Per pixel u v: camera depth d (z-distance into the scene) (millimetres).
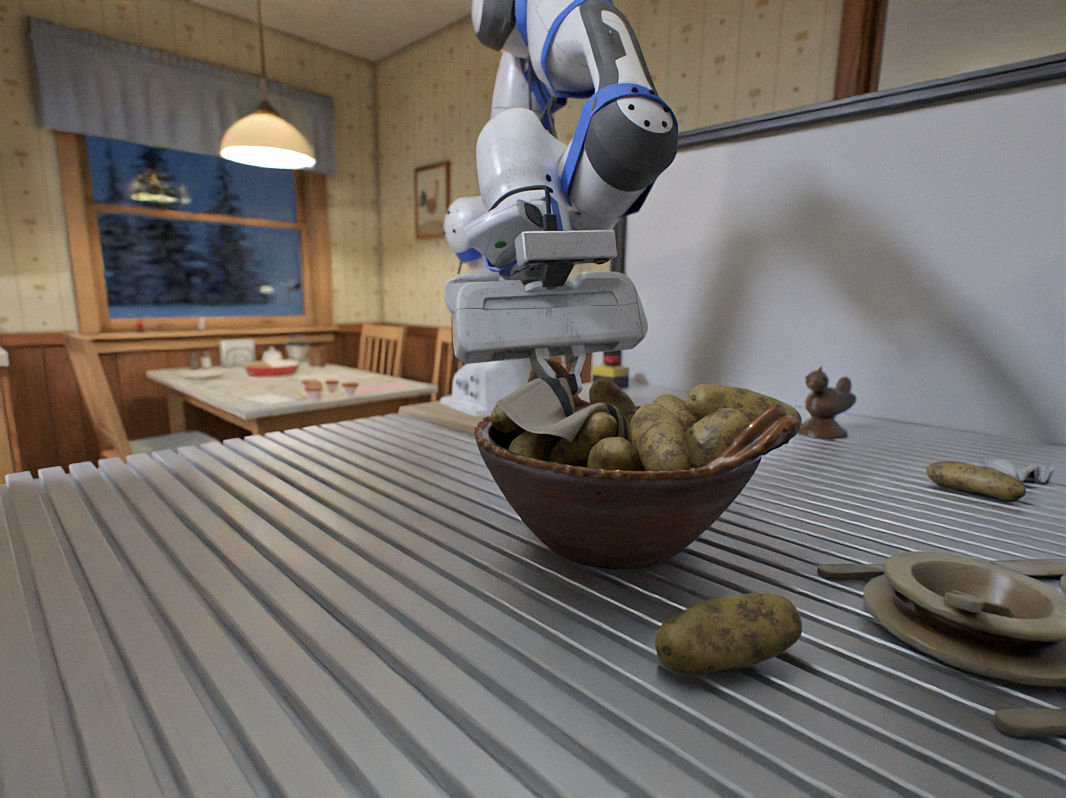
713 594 456
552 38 676
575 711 326
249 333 2972
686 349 1421
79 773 293
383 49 3123
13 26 2222
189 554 510
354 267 3384
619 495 416
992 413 1009
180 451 835
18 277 2333
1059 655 364
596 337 569
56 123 2303
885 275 1100
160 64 2518
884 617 404
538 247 498
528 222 527
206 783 275
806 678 357
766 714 329
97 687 339
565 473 420
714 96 1941
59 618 408
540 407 532
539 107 931
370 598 458
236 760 289
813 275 1191
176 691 337
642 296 1493
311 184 3149
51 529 557
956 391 1042
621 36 618
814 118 1127
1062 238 919
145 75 2493
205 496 654
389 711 323
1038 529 598
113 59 2403
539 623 413
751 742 305
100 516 601
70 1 2330
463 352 535
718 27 1903
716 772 286
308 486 690
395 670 377
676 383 1452
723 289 1334
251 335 3006
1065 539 572
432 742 302
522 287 564
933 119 1019
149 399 2724
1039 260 942
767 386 1288
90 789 284
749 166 1257
